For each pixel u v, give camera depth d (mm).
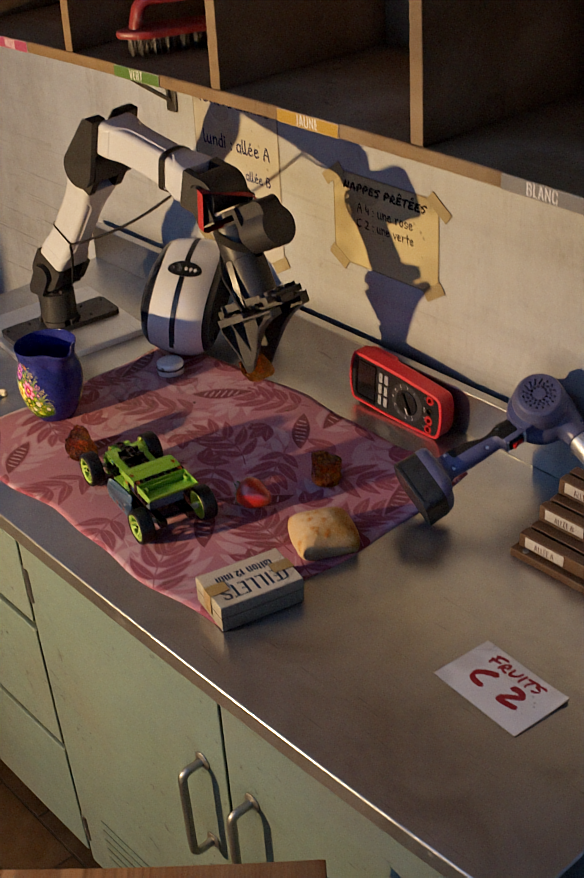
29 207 2567
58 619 1668
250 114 1882
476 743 1250
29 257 2659
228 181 1647
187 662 1382
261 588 1429
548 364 1623
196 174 1640
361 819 1238
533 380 1559
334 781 1226
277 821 1397
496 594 1452
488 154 1199
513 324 1643
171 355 1957
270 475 1691
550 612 1418
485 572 1489
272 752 1330
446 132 1238
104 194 1858
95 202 1859
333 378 1910
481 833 1148
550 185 1121
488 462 1691
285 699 1323
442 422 1720
